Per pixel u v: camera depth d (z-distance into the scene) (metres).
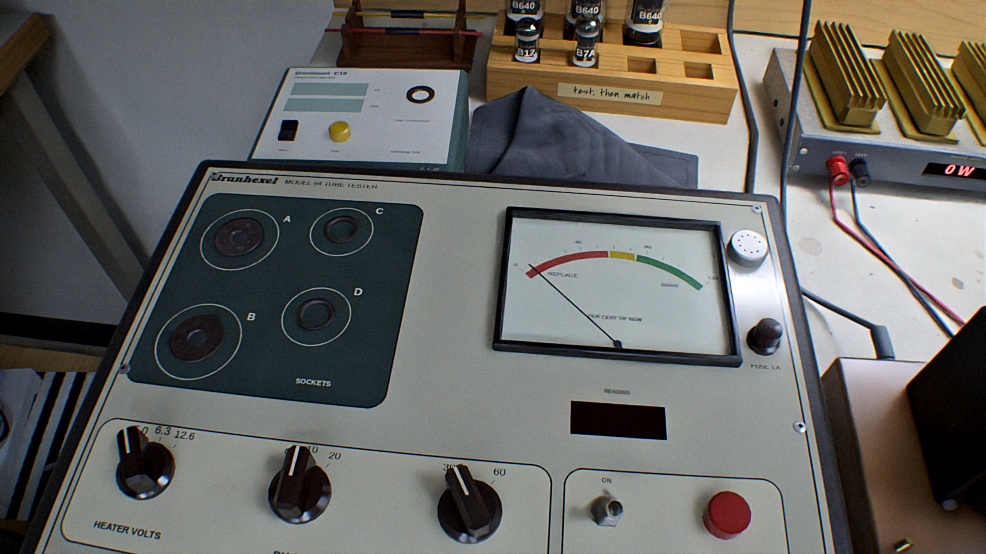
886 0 0.611
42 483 1.102
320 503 0.257
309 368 0.301
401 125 0.474
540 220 0.357
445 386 0.295
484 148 0.544
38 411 1.192
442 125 0.473
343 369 0.301
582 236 0.349
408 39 0.635
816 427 0.281
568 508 0.260
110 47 0.782
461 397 0.292
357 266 0.338
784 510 0.257
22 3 0.734
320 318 0.318
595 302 0.323
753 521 0.255
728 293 0.318
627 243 0.346
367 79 0.509
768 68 0.574
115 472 0.268
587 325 0.315
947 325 0.436
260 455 0.274
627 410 0.287
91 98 0.852
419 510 0.260
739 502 0.251
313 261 0.340
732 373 0.298
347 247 0.346
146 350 0.306
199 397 0.291
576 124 0.530
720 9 0.646
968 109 0.506
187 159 0.932
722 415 0.285
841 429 0.341
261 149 0.460
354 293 0.327
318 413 0.287
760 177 0.528
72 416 1.188
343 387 0.295
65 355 1.273
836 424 0.348
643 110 0.570
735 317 0.309
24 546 0.247
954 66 0.532
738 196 0.369
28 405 1.181
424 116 0.480
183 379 0.297
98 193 1.010
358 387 0.295
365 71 0.516
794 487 0.263
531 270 0.336
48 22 0.756
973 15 0.605
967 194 0.518
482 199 0.367
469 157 0.533
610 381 0.296
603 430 0.281
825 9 0.629
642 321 0.316
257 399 0.291
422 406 0.289
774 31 0.657
